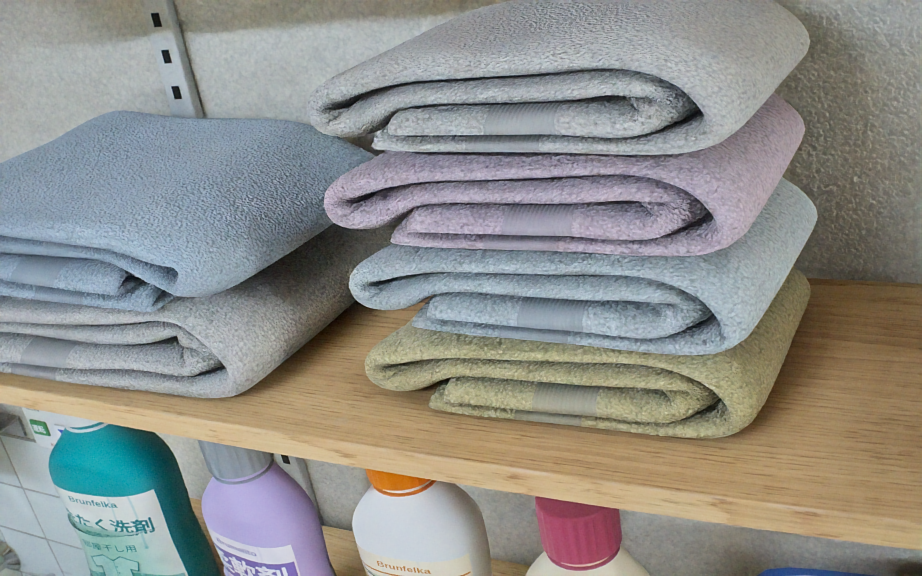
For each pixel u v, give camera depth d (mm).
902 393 565
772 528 507
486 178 541
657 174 501
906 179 658
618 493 539
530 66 501
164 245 634
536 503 682
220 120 827
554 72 510
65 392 723
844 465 518
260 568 830
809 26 640
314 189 726
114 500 896
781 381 597
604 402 571
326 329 749
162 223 654
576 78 496
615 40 486
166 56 860
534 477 559
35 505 1330
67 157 786
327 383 679
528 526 953
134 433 905
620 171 509
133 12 870
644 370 560
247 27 826
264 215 688
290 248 694
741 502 508
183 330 675
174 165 753
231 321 668
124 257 656
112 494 893
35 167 771
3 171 763
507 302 574
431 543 749
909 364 589
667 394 562
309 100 569
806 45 570
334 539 1036
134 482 889
